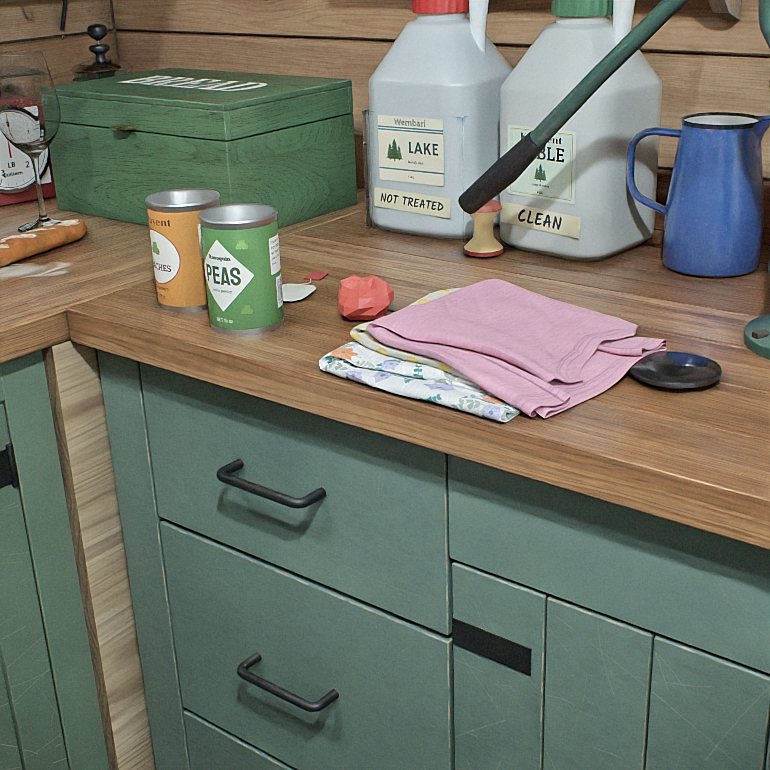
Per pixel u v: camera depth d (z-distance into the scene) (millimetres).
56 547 1283
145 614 1349
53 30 1844
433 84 1319
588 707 955
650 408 899
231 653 1262
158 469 1236
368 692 1133
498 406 886
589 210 1249
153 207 1136
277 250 1091
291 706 1223
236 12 1750
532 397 894
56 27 1847
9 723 1292
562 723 980
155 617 1338
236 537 1187
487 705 1031
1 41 1775
